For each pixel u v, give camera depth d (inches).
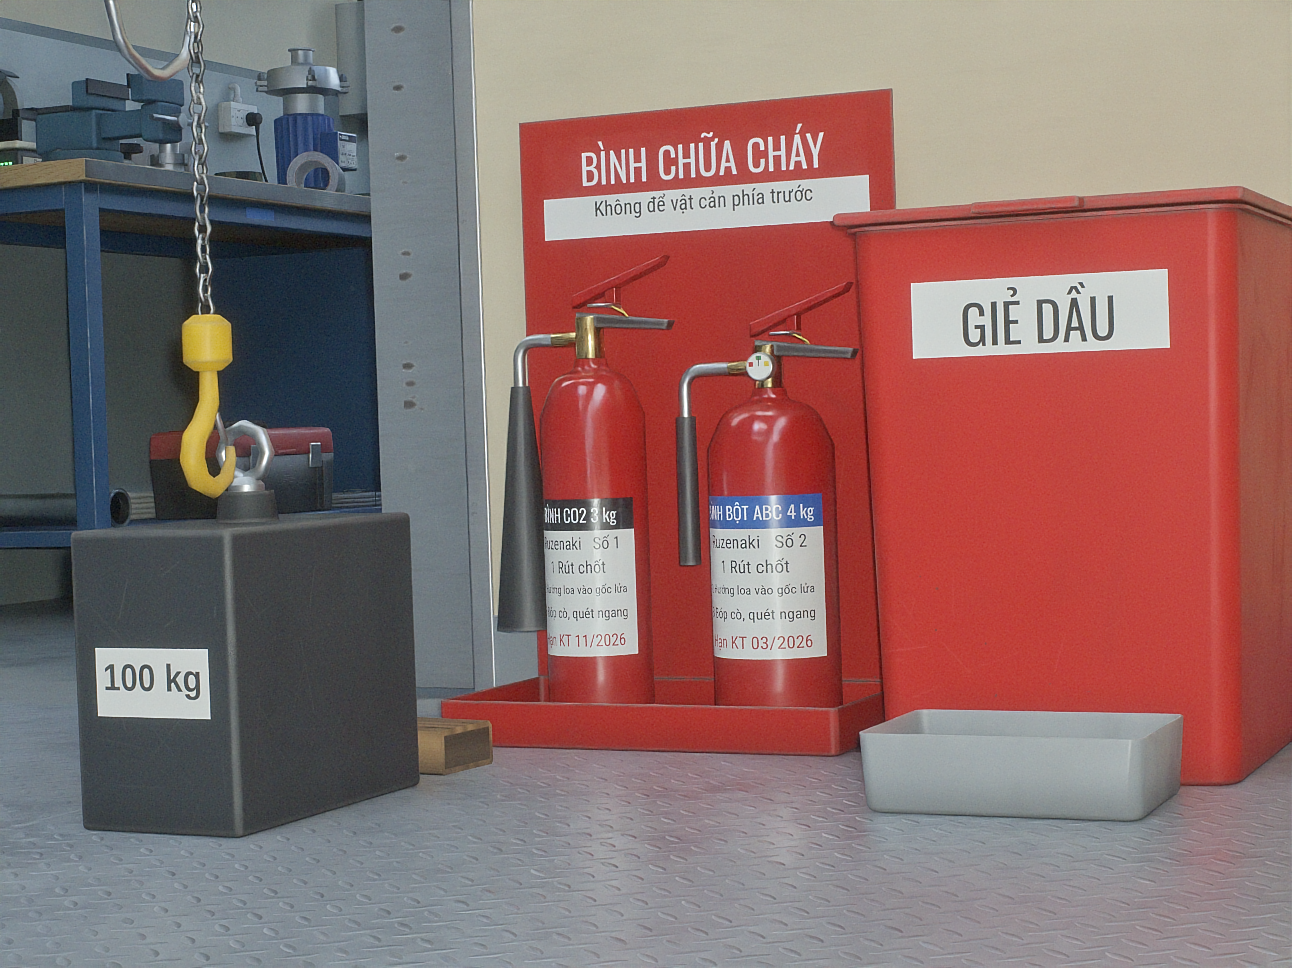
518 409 104.68
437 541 120.81
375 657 88.49
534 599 104.20
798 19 105.57
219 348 83.84
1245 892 65.85
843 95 103.68
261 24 240.17
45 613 190.72
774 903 66.74
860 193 103.52
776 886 69.17
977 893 67.12
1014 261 86.04
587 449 101.54
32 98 207.45
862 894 67.56
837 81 104.93
